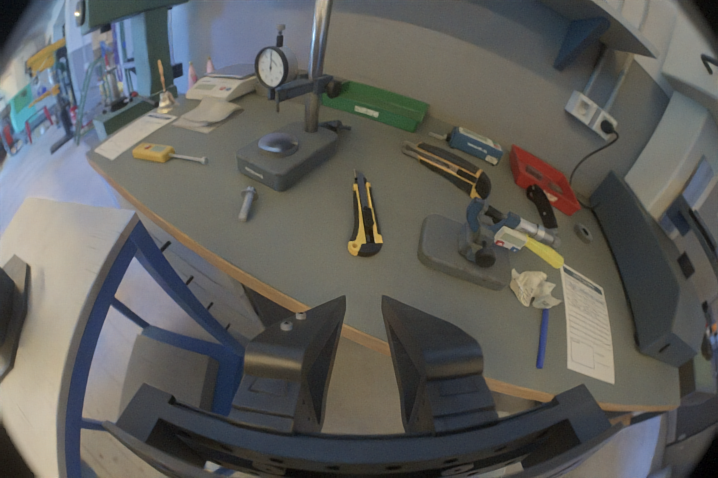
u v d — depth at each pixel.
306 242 0.290
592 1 0.157
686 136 0.180
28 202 0.157
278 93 0.275
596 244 0.436
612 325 0.278
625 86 0.333
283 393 0.058
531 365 0.225
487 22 0.439
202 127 0.432
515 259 0.338
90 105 1.824
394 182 0.405
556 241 0.247
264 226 0.294
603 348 0.243
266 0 0.561
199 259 0.369
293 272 0.260
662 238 0.281
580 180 0.608
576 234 0.435
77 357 0.108
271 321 0.577
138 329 0.795
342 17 0.565
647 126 0.351
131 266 0.980
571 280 0.331
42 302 0.103
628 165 0.470
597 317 0.284
